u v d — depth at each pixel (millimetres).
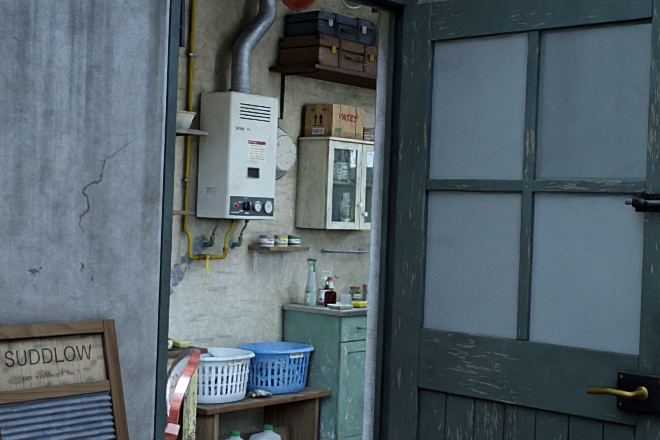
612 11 2737
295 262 6421
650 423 2642
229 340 6031
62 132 2325
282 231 6327
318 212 6293
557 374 2825
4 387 2191
